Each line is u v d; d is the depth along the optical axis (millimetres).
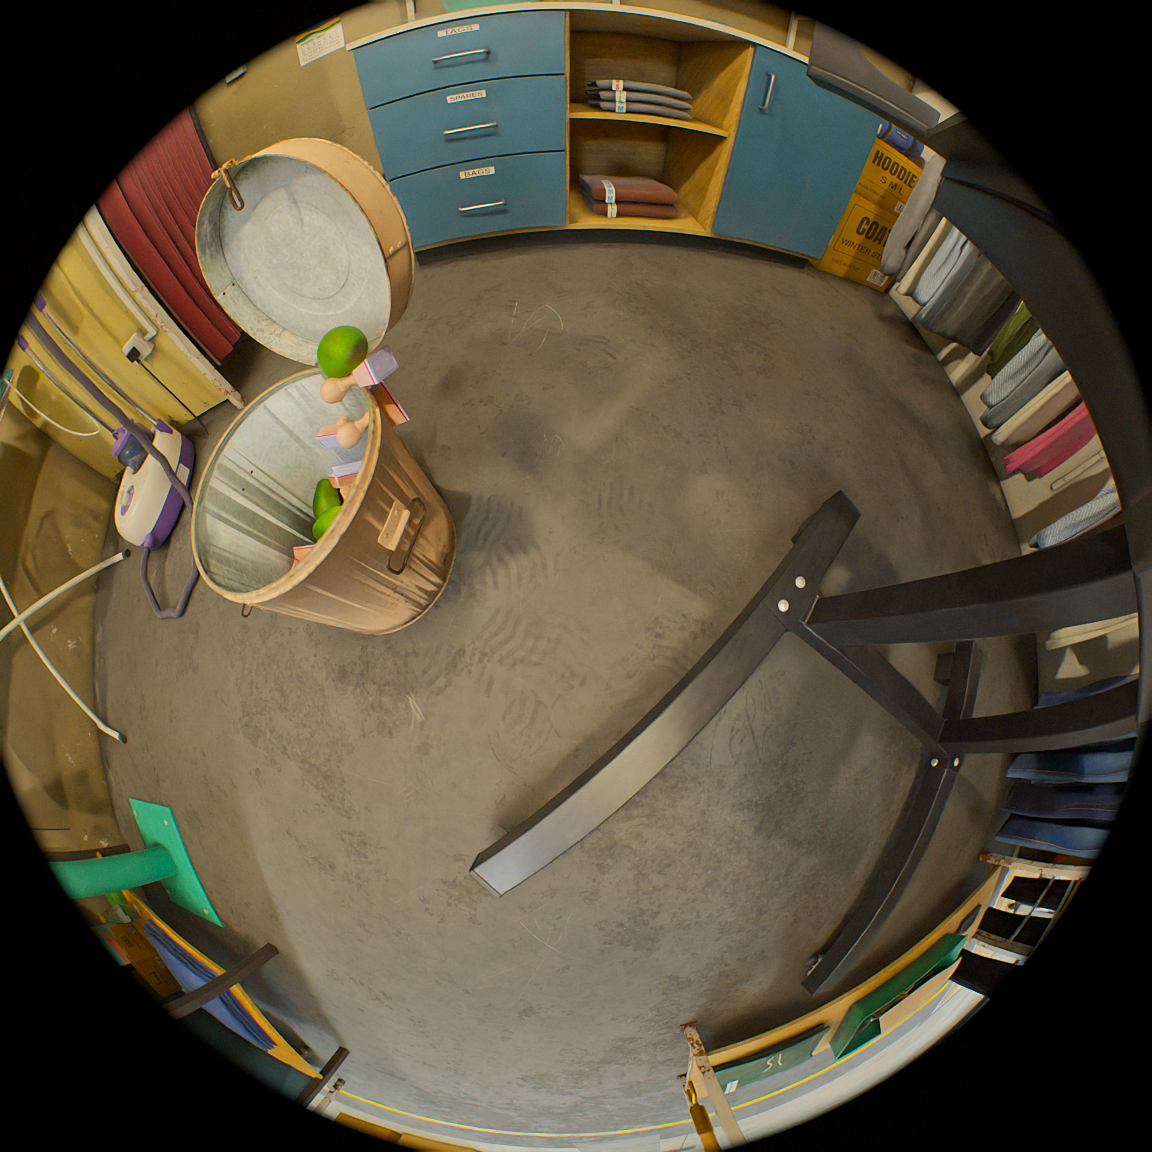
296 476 517
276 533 507
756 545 636
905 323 912
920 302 575
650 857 495
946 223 292
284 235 200
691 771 536
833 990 322
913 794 488
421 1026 331
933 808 379
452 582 617
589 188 781
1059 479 398
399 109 306
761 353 772
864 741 534
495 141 482
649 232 866
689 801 521
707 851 494
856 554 633
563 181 636
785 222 704
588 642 593
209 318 514
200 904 342
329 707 556
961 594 230
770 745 543
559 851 404
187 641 574
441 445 689
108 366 303
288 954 362
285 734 537
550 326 780
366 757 535
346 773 525
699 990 388
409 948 421
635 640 593
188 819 444
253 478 430
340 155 119
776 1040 215
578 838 410
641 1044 327
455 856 492
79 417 323
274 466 462
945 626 257
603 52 309
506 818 515
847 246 795
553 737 553
